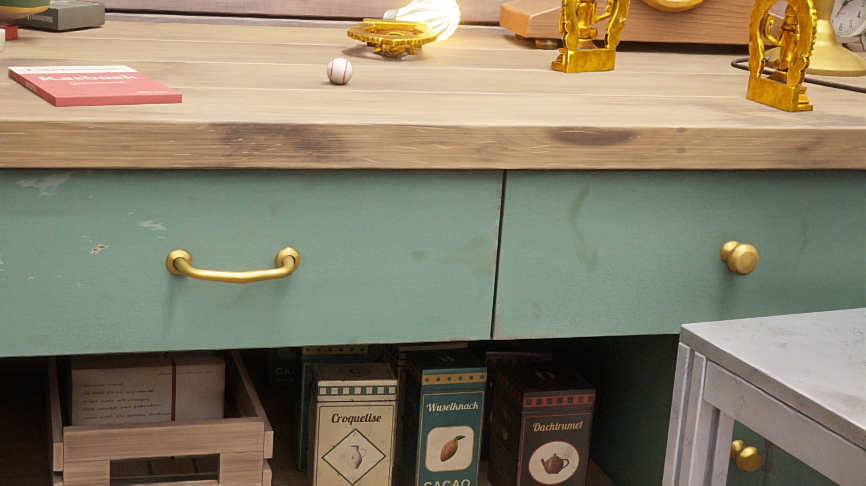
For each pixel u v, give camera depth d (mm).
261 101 1196
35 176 1097
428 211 1196
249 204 1151
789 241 1304
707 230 1277
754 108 1331
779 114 1307
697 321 1301
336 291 1193
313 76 1345
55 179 1101
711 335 1180
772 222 1294
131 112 1110
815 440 1056
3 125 1060
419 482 1425
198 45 1495
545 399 1404
